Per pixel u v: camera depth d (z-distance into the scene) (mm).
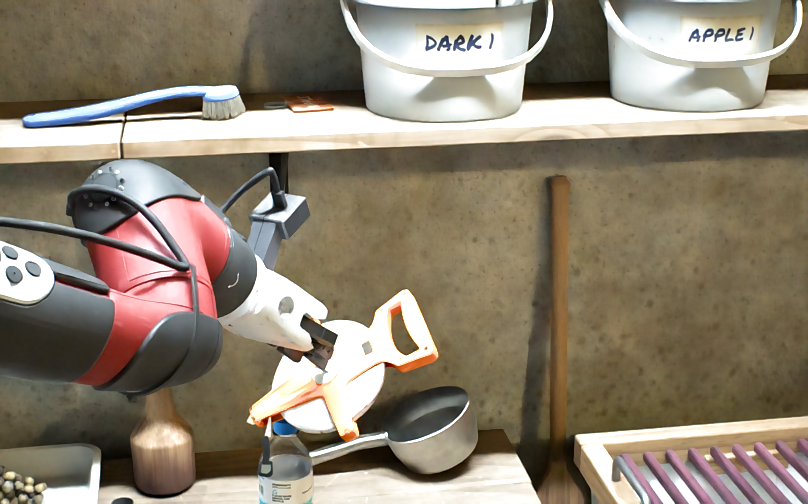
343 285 1722
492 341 1786
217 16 1579
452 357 1784
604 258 1773
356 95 1595
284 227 1182
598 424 1858
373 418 1794
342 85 1633
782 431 1726
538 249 1752
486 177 1706
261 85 1615
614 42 1533
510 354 1798
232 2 1576
